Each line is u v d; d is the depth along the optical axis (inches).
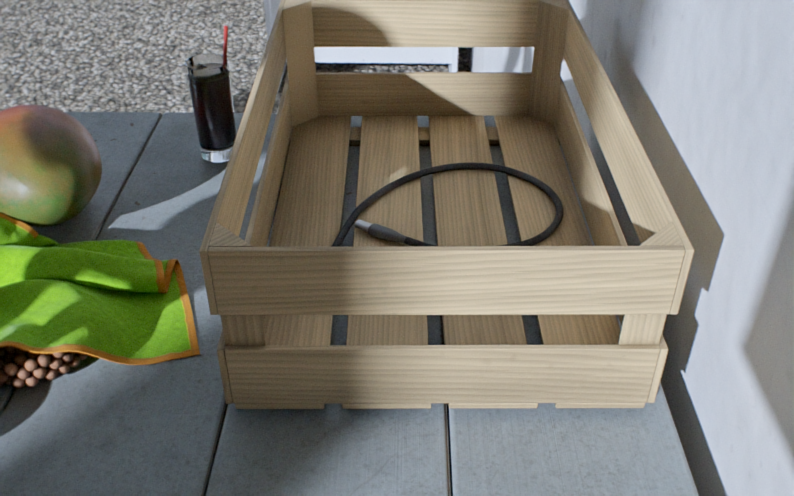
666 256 19.27
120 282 26.01
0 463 21.19
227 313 20.26
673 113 25.89
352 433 22.00
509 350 21.02
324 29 33.53
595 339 24.22
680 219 25.14
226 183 21.57
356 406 22.21
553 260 19.33
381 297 19.97
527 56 58.05
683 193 24.88
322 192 30.79
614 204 33.20
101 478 20.80
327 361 21.23
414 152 33.24
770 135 18.93
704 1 23.24
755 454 19.59
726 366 21.42
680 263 19.39
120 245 28.37
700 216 23.42
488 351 21.04
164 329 25.28
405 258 19.28
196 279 27.38
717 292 22.08
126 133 35.65
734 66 21.06
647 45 28.78
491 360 21.22
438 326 25.47
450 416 22.56
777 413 18.45
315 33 33.63
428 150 34.44
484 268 19.46
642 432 22.02
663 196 21.05
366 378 21.59
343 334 25.18
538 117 35.44
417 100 35.41
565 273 19.56
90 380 23.59
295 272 19.51
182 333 25.13
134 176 32.74
